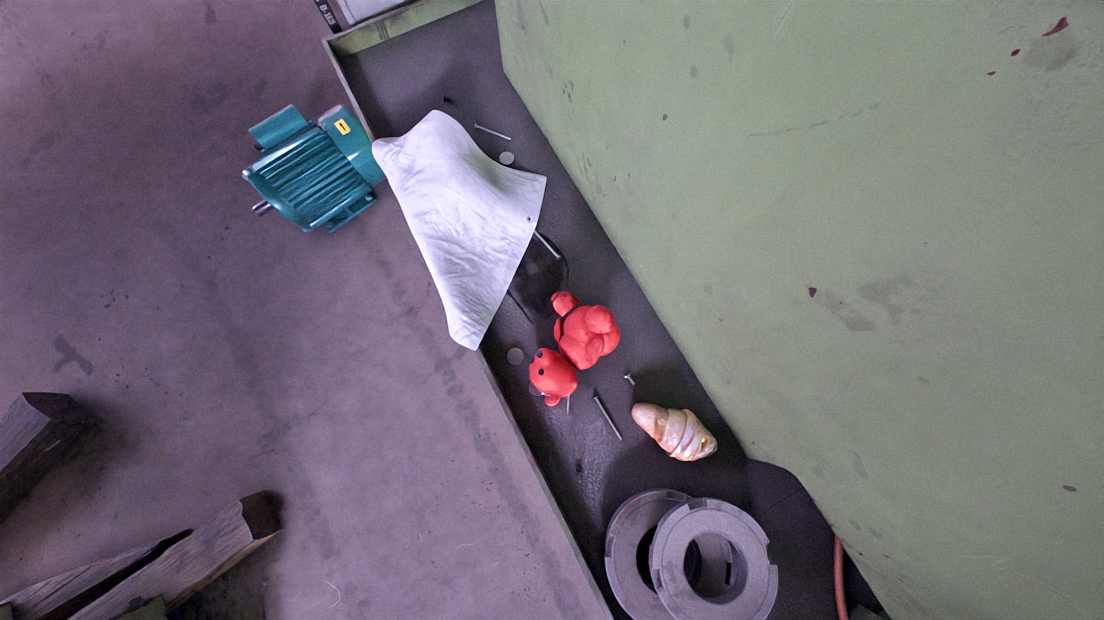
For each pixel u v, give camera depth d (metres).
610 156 0.468
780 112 0.234
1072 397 0.171
